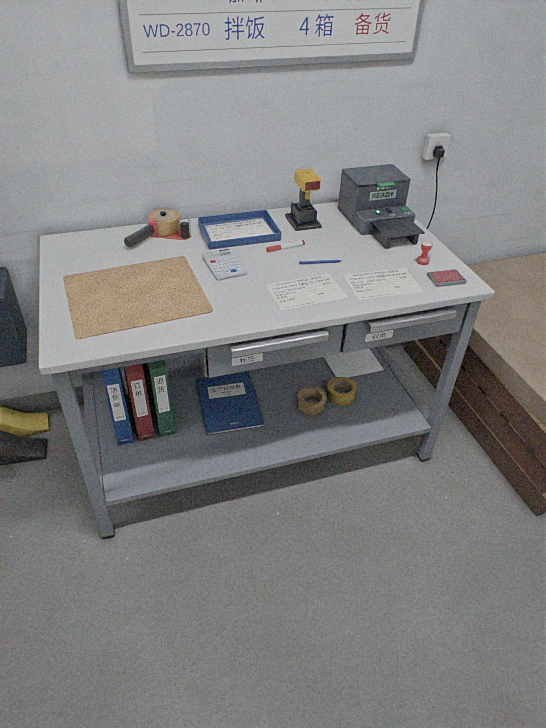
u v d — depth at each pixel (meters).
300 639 1.671
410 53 1.843
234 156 1.904
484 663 1.632
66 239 1.851
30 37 1.524
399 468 2.171
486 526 1.983
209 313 1.555
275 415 2.094
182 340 1.461
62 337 1.458
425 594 1.787
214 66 1.692
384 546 1.913
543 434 1.864
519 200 2.397
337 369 2.293
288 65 1.769
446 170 2.192
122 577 1.805
